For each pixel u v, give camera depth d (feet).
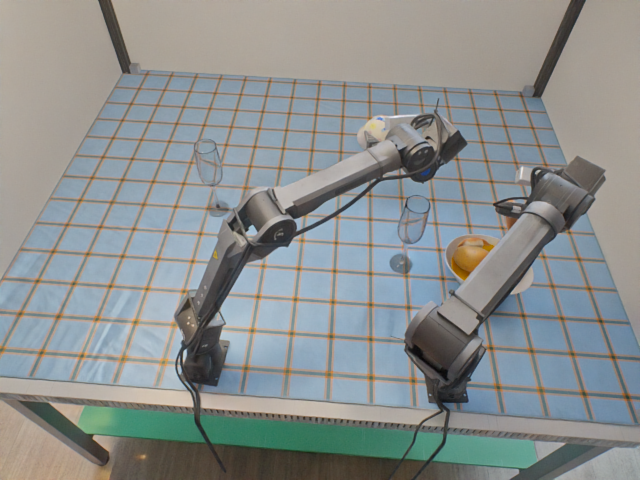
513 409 3.034
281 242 2.474
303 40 4.990
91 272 3.636
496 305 2.129
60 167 4.262
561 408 3.044
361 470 5.278
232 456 5.344
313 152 4.565
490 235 3.949
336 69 5.229
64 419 4.298
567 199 2.141
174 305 3.467
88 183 4.240
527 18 4.646
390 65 5.145
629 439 2.940
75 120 4.456
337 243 3.863
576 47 4.506
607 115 3.915
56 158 4.191
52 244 3.799
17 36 3.582
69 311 3.419
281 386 3.100
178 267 3.682
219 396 3.060
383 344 3.303
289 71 5.290
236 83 5.271
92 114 4.759
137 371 3.145
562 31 4.624
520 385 3.136
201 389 3.076
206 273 2.617
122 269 3.660
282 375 3.147
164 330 3.338
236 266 2.394
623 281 3.558
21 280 3.578
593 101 4.143
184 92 5.144
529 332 3.385
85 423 4.804
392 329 3.379
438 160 2.805
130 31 5.049
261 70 5.305
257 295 3.535
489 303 1.973
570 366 3.227
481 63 5.052
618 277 3.622
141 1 4.786
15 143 3.640
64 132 4.288
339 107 5.028
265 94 5.150
